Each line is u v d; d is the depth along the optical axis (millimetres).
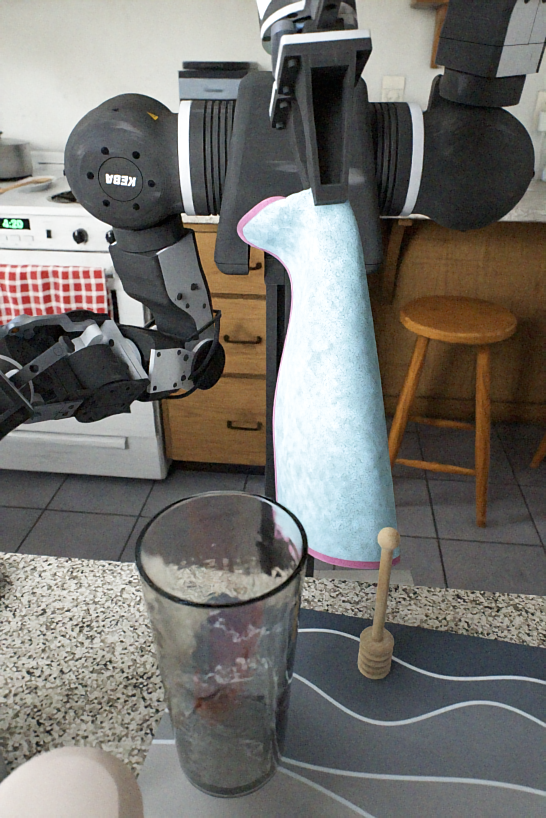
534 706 365
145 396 624
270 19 340
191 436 1982
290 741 345
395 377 2441
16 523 1915
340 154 346
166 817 310
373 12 1905
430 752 340
